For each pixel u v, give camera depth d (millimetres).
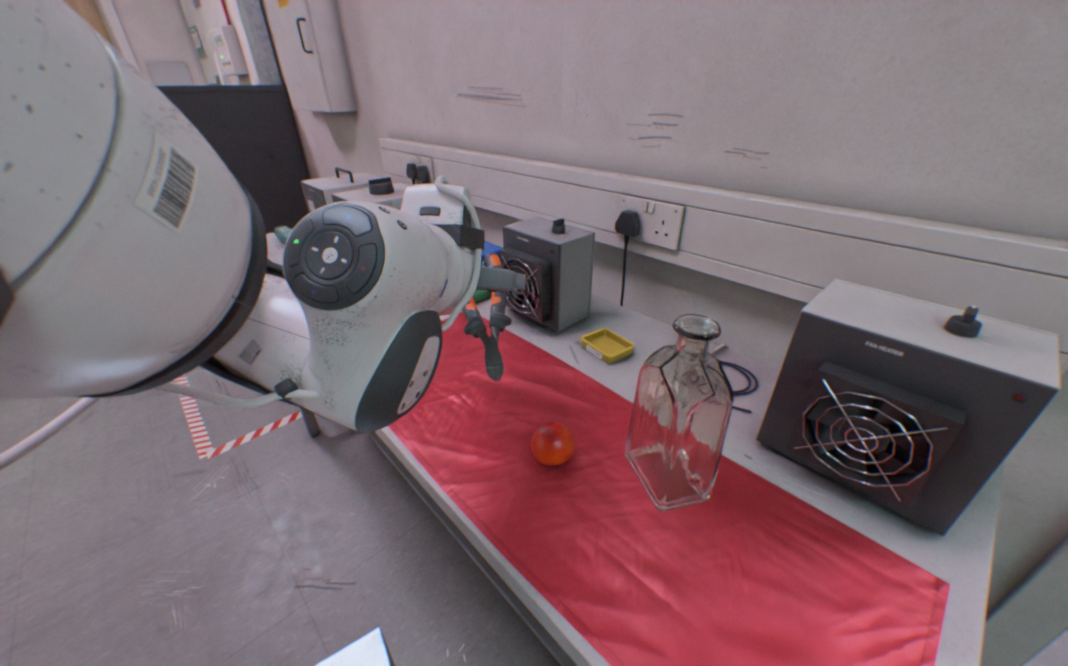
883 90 577
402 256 277
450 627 1146
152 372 139
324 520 1433
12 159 82
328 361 292
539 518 482
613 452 568
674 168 832
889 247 593
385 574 1272
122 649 1108
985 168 534
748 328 837
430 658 1084
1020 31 478
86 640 1127
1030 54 479
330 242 264
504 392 680
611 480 528
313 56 1580
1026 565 646
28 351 101
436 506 1177
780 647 370
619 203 887
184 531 1402
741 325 845
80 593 1232
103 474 1613
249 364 316
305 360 306
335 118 1913
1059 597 620
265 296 321
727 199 732
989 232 536
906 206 601
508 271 484
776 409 537
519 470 542
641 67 809
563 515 485
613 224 928
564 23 896
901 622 386
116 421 1871
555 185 1013
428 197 407
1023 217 525
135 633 1140
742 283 764
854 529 468
